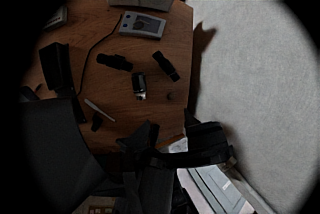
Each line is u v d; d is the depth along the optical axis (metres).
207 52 0.187
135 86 0.150
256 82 0.084
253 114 0.106
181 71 0.212
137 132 0.119
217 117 0.225
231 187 0.572
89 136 0.158
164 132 0.309
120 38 0.086
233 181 0.133
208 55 0.189
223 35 0.101
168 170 0.052
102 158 0.973
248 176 0.091
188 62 0.203
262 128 0.084
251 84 0.097
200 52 0.217
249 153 0.109
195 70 0.281
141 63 0.154
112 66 0.098
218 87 0.199
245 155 0.120
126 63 0.109
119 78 0.147
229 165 0.145
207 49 0.181
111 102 0.165
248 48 0.066
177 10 0.075
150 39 0.122
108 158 0.959
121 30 0.067
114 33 0.069
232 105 0.164
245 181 0.089
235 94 0.148
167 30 0.118
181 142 0.449
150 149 0.072
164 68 0.153
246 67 0.094
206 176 0.865
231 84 0.152
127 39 0.097
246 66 0.093
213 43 0.146
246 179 0.094
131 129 0.238
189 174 0.951
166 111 0.264
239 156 0.138
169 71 0.159
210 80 0.222
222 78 0.174
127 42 0.102
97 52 0.075
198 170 0.991
